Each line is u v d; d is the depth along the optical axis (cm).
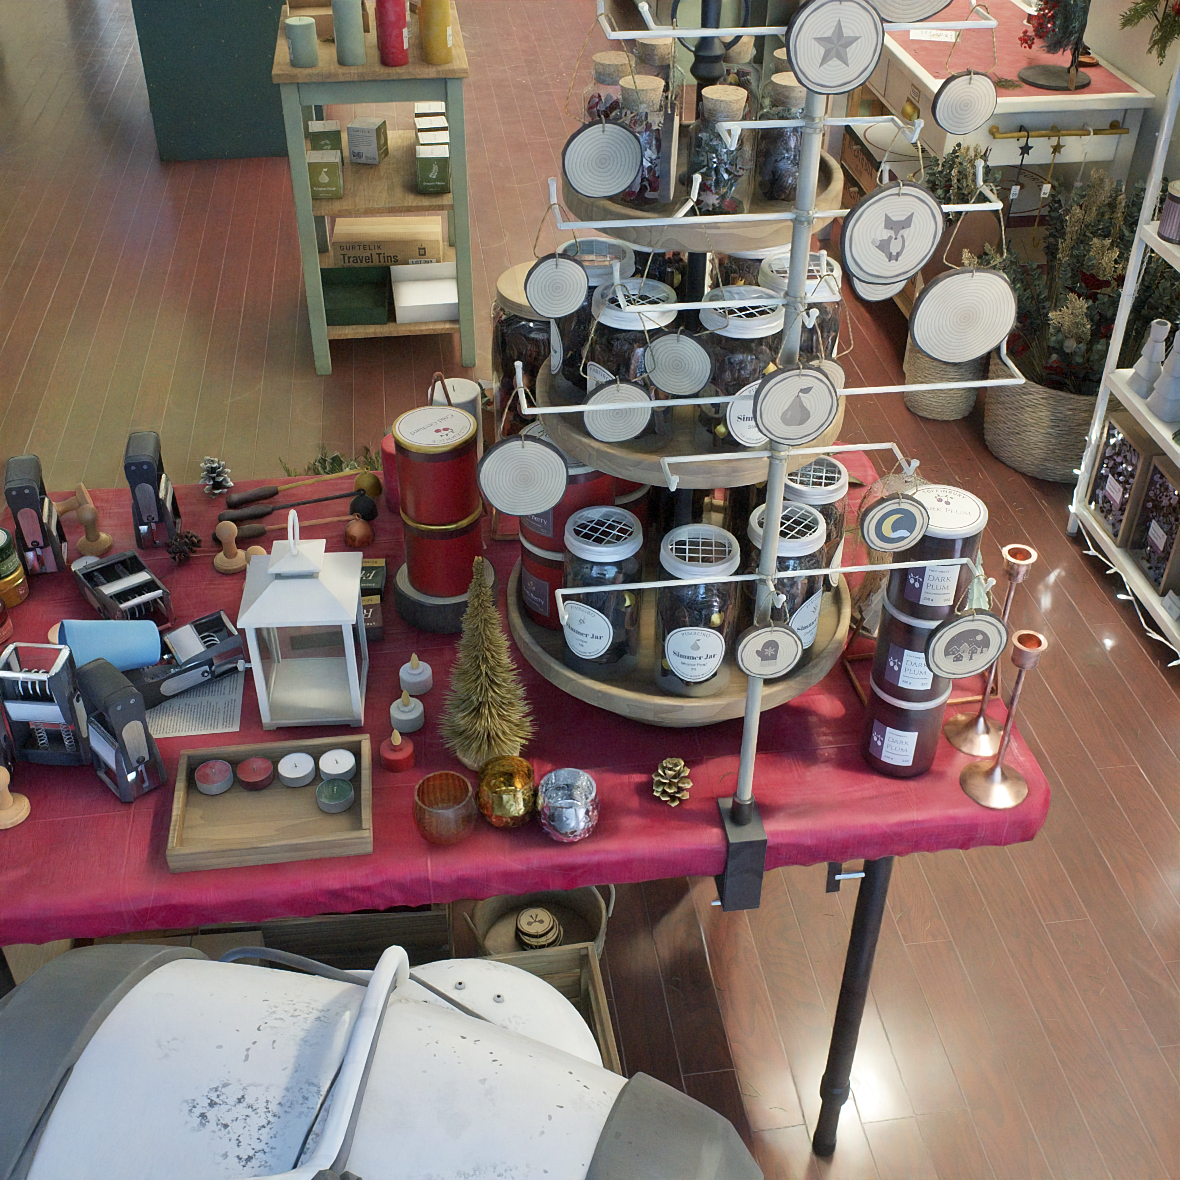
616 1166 31.5
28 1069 33.4
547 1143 32.0
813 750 153.3
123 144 512.1
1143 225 269.4
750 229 119.0
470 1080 33.2
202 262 430.3
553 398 142.0
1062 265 313.2
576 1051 44.0
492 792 140.0
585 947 198.8
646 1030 210.9
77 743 151.9
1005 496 329.5
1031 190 373.1
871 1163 194.0
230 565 178.0
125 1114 32.5
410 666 159.9
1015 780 148.7
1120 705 270.7
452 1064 33.6
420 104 381.7
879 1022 212.4
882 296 113.0
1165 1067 206.6
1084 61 352.6
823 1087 185.8
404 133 391.0
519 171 494.3
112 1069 33.3
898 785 149.1
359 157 371.3
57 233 446.9
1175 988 217.9
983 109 104.7
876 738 148.4
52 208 463.3
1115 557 295.0
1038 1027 212.0
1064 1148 196.1
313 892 138.7
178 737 154.0
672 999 215.4
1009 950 223.5
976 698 159.5
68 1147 32.2
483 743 147.4
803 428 112.5
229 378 371.6
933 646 129.0
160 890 136.9
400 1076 33.0
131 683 140.8
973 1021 212.7
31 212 460.4
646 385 130.2
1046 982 218.6
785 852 144.8
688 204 105.9
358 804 145.2
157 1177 31.5
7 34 621.8
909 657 140.0
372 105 549.6
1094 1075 205.4
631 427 117.2
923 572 133.8
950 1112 200.4
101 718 145.1
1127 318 302.6
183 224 453.7
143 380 370.3
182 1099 32.5
